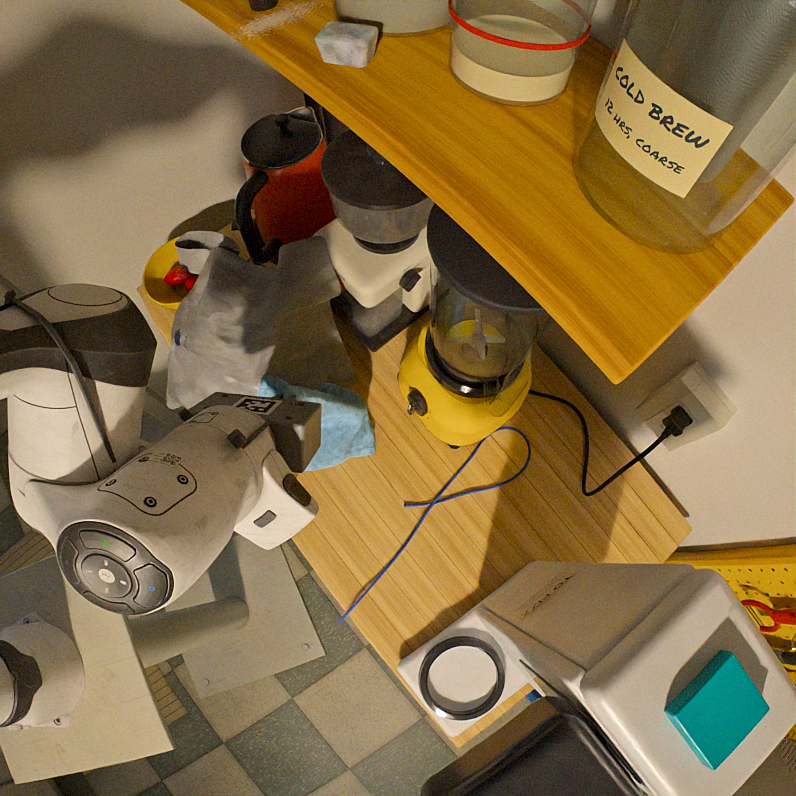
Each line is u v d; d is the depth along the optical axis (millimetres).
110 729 541
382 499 663
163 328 756
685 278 246
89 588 228
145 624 840
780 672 205
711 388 465
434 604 616
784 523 473
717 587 224
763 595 548
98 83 508
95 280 782
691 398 470
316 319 644
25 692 448
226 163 784
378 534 648
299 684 1368
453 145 278
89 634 586
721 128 160
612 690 210
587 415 696
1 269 614
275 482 358
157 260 752
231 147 761
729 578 609
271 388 542
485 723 560
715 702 193
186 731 1307
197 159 734
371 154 449
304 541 646
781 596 510
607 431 687
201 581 1463
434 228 365
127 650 581
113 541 218
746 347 402
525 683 555
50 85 462
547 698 263
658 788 194
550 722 232
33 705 465
